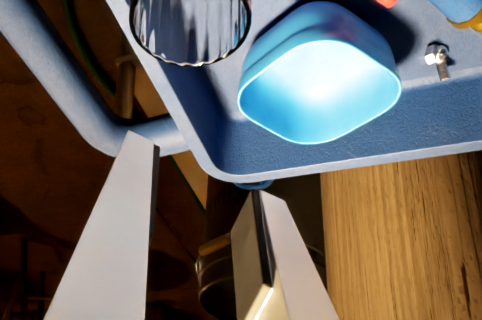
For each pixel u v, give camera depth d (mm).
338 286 725
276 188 1393
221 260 1378
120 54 1451
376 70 503
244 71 492
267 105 529
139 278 112
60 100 513
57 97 510
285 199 1382
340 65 519
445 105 522
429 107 527
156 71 468
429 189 698
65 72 494
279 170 560
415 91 537
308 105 543
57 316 97
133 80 1426
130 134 156
